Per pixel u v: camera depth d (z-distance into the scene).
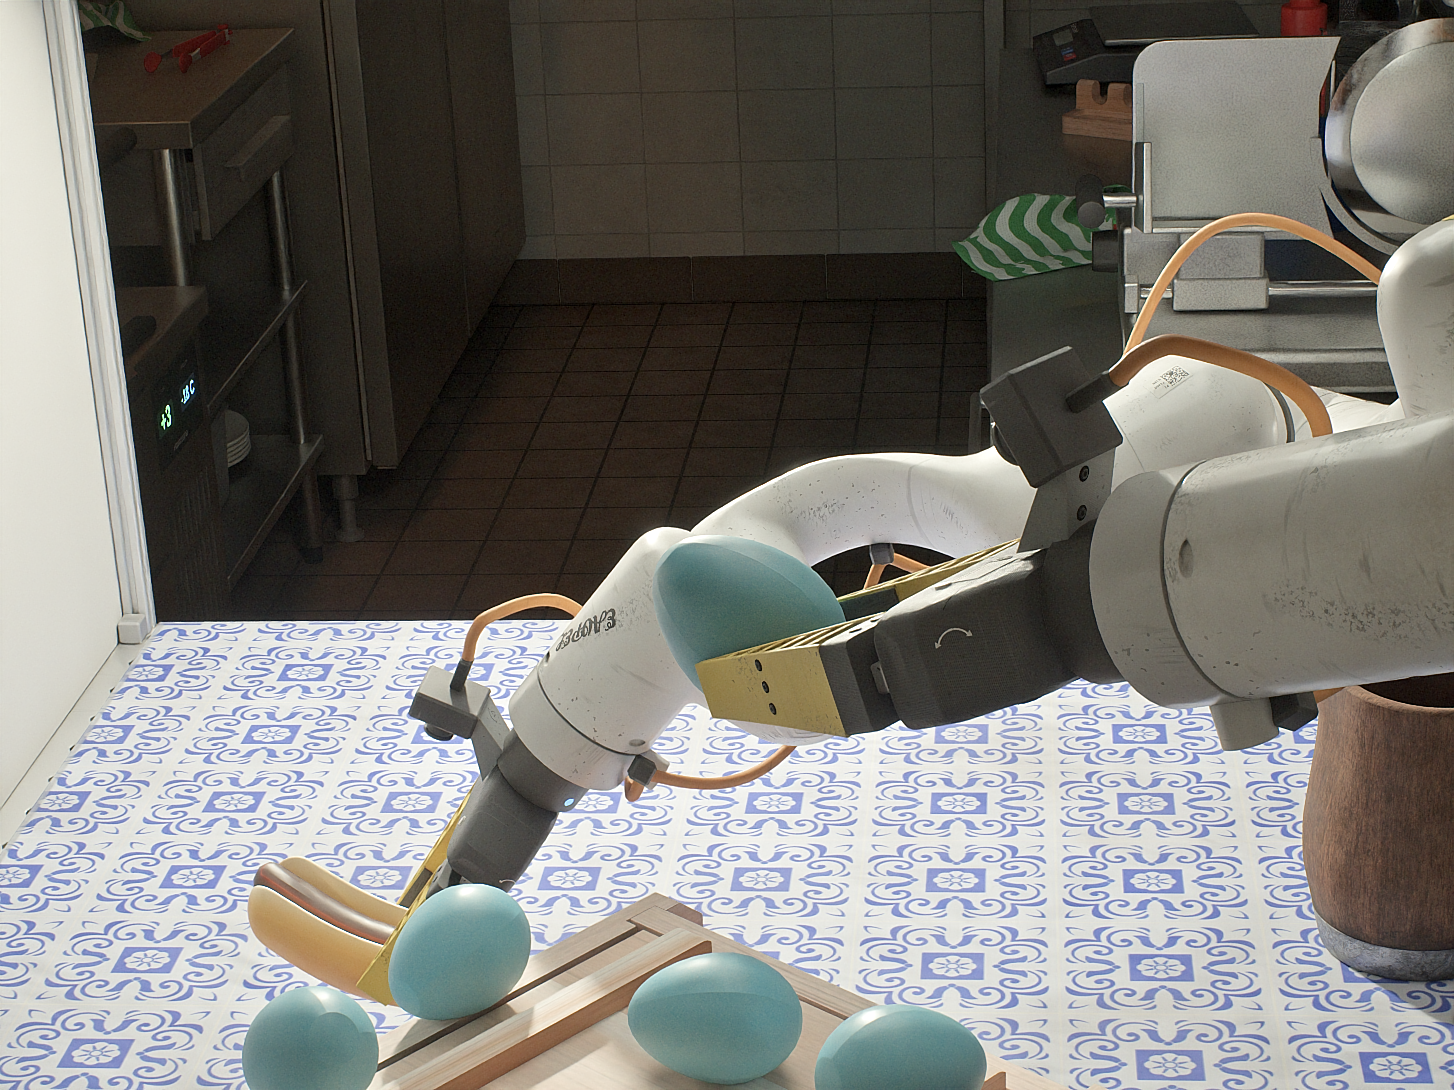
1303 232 1.577
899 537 1.616
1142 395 1.540
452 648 2.220
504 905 1.373
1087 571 0.899
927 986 1.719
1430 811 1.652
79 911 1.853
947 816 1.922
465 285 5.423
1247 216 1.595
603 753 1.512
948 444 5.225
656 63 5.941
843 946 1.768
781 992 1.299
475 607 4.613
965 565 1.004
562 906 1.831
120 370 2.208
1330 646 0.834
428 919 1.360
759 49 5.910
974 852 1.874
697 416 5.430
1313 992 1.693
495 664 2.188
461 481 5.158
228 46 4.412
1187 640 0.863
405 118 4.891
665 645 1.480
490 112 5.677
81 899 1.868
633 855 1.891
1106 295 2.978
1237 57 2.703
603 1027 1.366
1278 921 1.773
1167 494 0.875
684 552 1.026
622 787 1.984
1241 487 0.853
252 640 2.252
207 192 4.051
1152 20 3.911
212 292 4.633
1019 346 2.833
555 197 6.066
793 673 0.946
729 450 5.247
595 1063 1.337
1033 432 0.903
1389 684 1.733
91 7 4.466
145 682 2.186
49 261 2.106
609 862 1.883
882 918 1.798
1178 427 1.529
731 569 1.016
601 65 5.953
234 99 4.175
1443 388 0.868
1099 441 0.915
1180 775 1.963
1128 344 1.655
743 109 5.960
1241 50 2.700
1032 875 1.841
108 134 3.971
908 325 5.899
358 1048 1.267
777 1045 1.294
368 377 4.763
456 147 5.332
